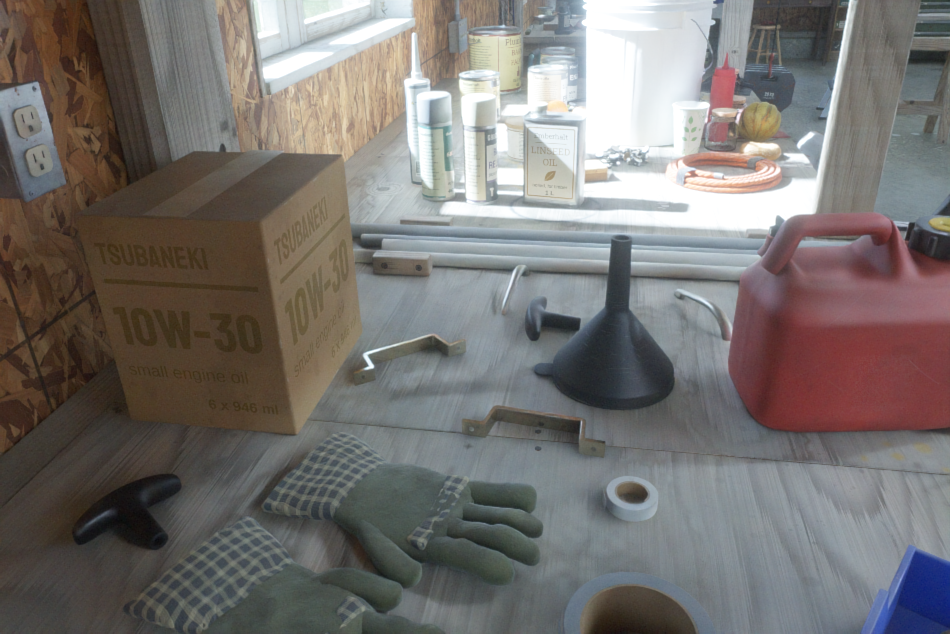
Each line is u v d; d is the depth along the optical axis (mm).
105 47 884
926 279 702
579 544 641
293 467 744
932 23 8195
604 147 1791
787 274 722
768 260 737
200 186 775
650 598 540
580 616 516
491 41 2319
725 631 558
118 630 572
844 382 726
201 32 1002
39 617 585
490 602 588
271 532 663
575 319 972
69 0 839
